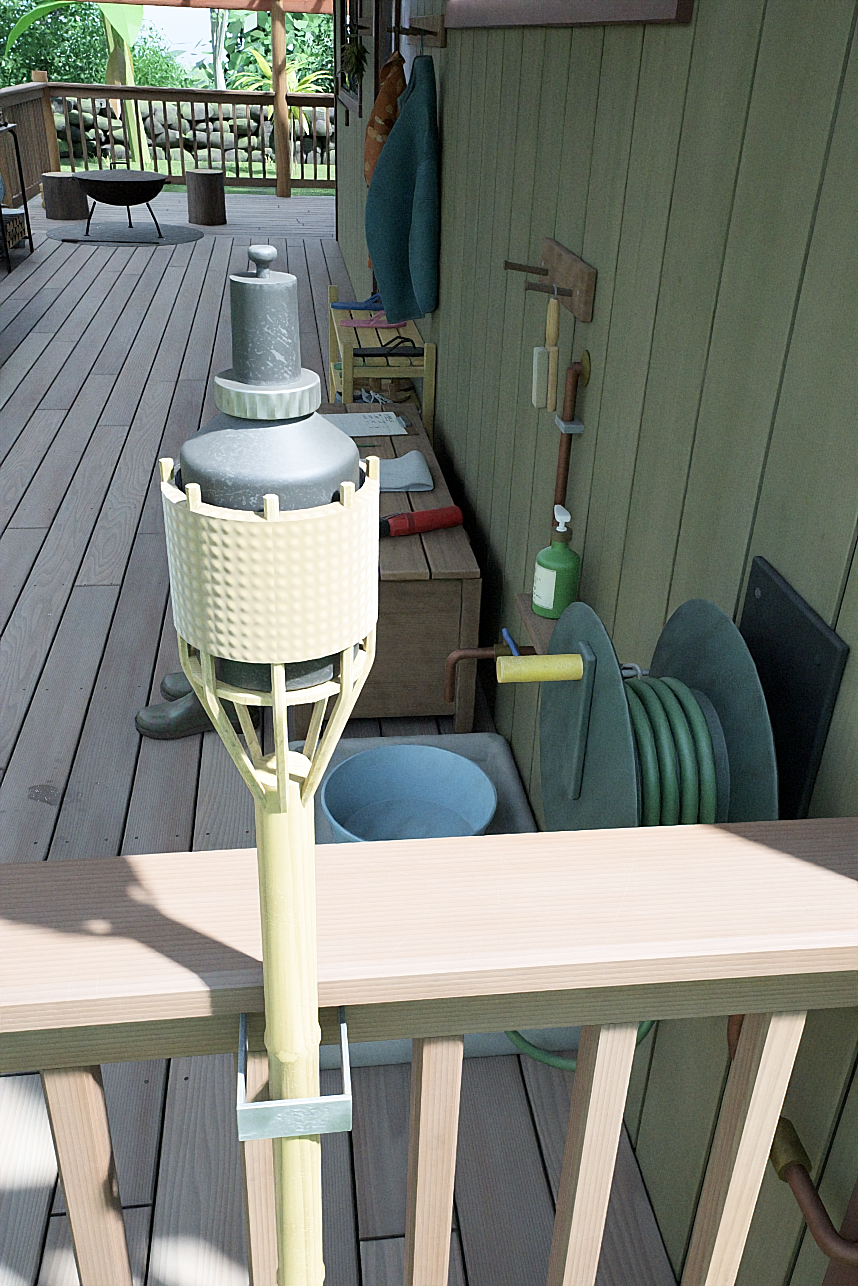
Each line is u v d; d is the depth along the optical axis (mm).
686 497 1349
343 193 8037
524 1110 1705
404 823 2264
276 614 472
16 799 2347
